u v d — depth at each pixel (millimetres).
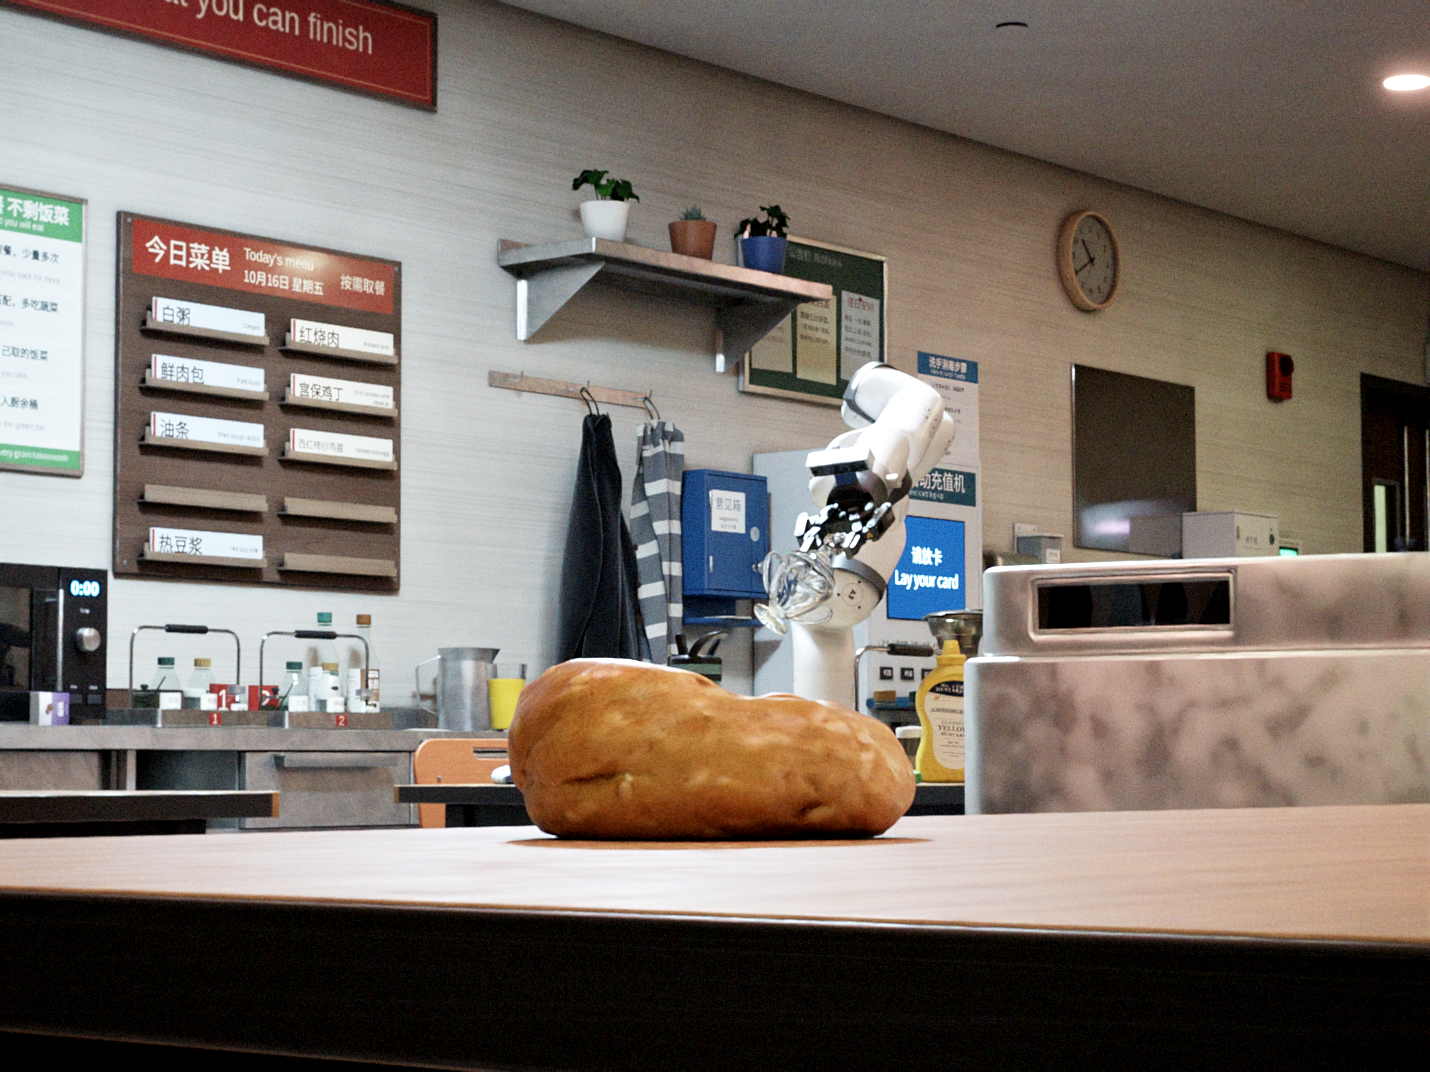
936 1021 376
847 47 7335
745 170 7582
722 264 7006
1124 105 7987
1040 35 7221
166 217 6063
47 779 5131
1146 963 357
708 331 7430
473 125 6795
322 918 449
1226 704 2780
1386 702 2720
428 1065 436
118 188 5968
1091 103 7962
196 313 6047
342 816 5744
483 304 6790
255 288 6218
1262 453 9654
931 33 7198
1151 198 9179
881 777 806
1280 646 2793
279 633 5773
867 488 3968
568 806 804
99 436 5898
